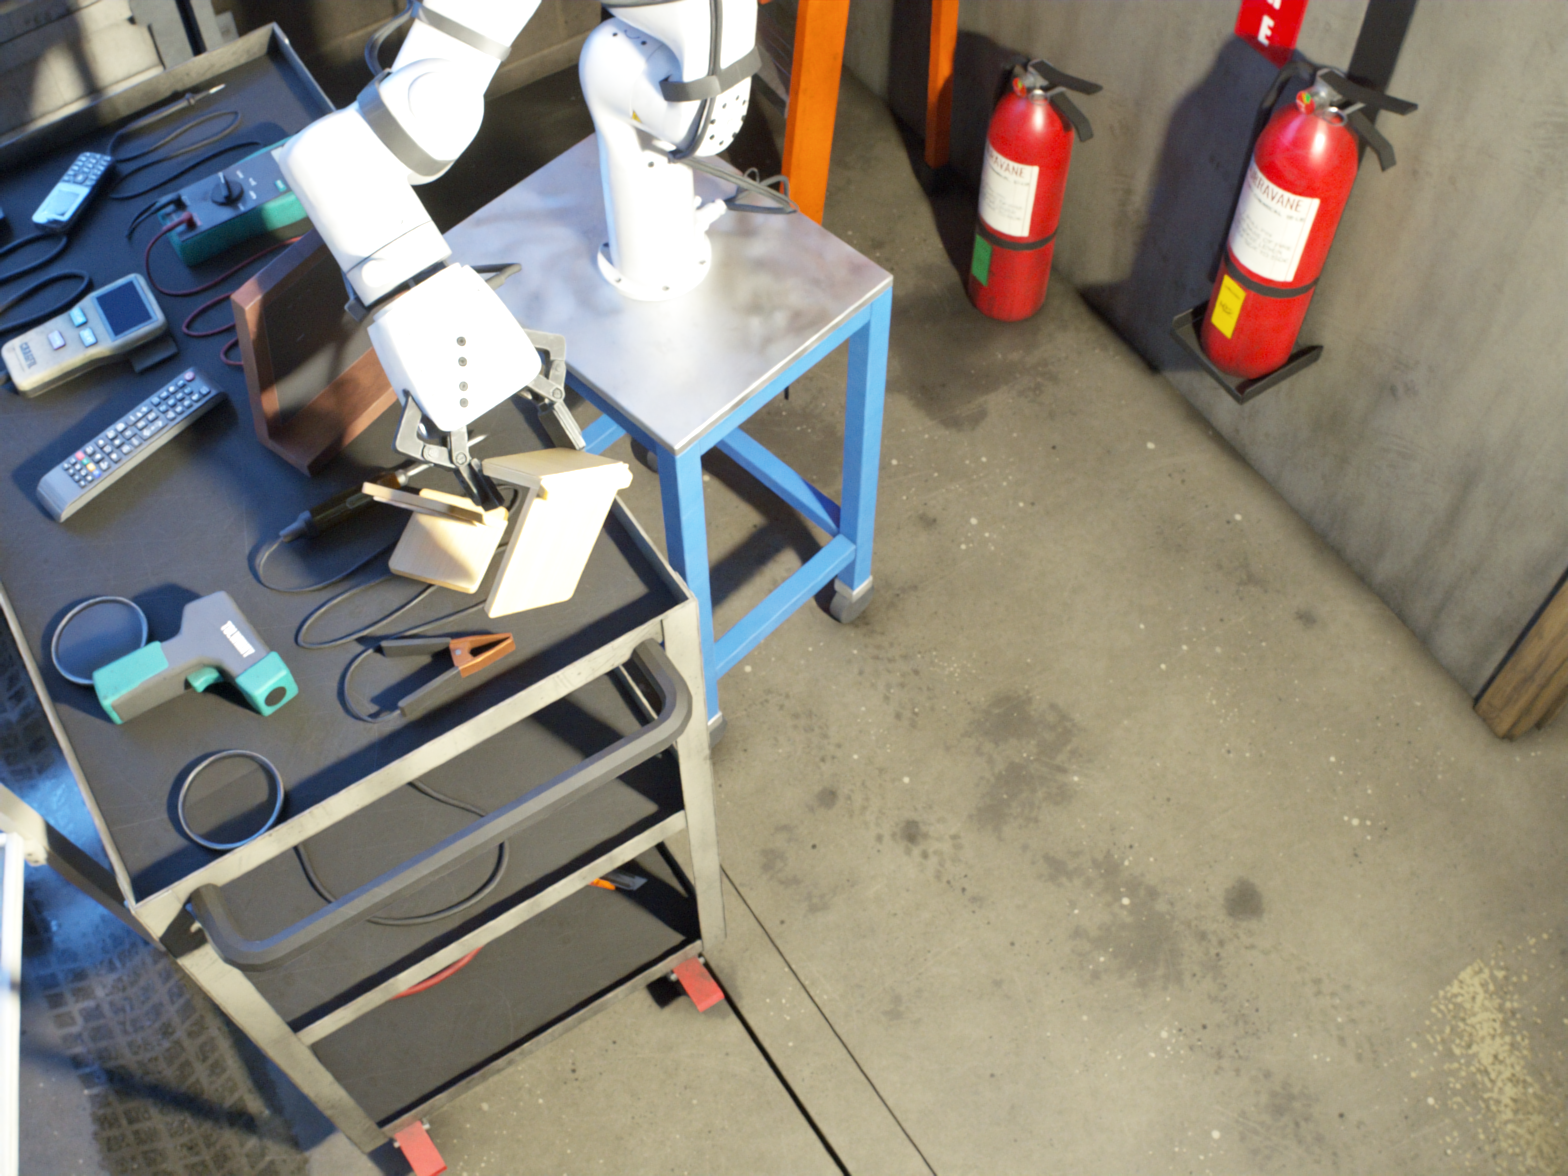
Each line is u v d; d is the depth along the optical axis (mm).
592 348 1722
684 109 1485
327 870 1622
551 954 1958
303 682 1316
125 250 1581
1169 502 2474
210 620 1304
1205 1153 1950
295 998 1549
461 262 1791
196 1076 2002
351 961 1570
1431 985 2060
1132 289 2564
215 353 1505
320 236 1273
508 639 1317
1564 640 2036
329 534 1394
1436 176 1873
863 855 2169
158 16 2355
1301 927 2107
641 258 1723
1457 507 2129
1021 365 2618
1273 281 2047
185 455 1441
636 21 1458
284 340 1325
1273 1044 2023
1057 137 2341
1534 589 2066
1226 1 2040
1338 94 1837
